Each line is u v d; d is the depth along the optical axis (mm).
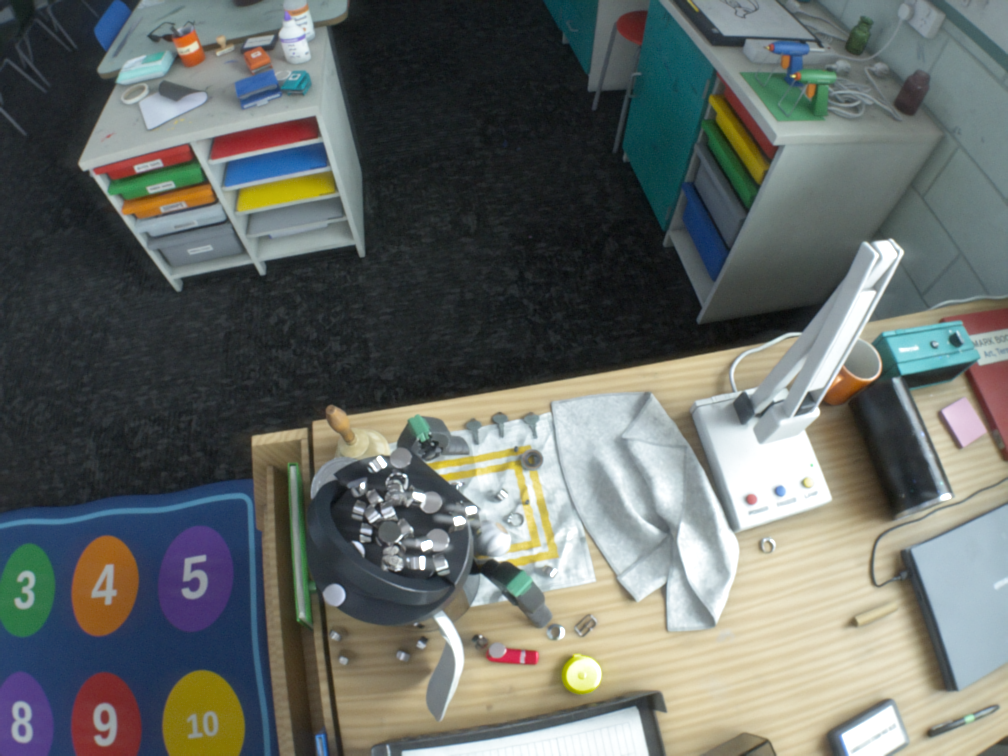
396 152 2204
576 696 623
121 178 1438
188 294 1830
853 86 1183
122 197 1469
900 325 918
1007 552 665
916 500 665
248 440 1554
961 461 777
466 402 835
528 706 617
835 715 592
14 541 1328
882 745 550
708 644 654
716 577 686
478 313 1794
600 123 2317
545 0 2764
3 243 1989
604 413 824
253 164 1553
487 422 819
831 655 636
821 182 1265
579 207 2044
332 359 1701
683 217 1768
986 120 1023
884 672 617
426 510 479
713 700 615
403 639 658
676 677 633
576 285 1856
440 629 582
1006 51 910
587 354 1720
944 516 730
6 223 2056
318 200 1770
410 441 662
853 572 694
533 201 2057
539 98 2407
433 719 606
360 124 2308
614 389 848
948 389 848
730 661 640
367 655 645
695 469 762
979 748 541
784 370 663
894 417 721
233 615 1284
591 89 2436
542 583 699
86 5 3020
